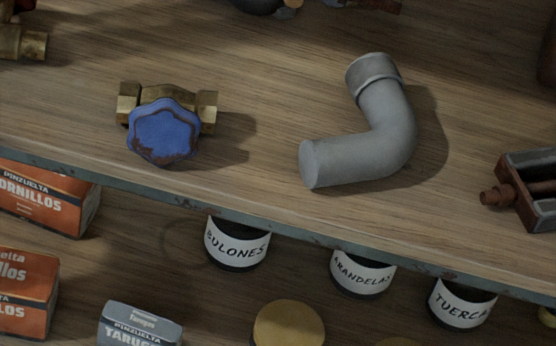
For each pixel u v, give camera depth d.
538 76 1.139
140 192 1.008
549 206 1.013
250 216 1.003
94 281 1.399
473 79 1.136
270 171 1.015
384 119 1.028
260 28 1.129
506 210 1.034
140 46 1.085
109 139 1.007
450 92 1.118
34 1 1.061
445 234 1.004
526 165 1.041
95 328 1.358
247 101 1.064
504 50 1.171
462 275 1.004
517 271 0.992
